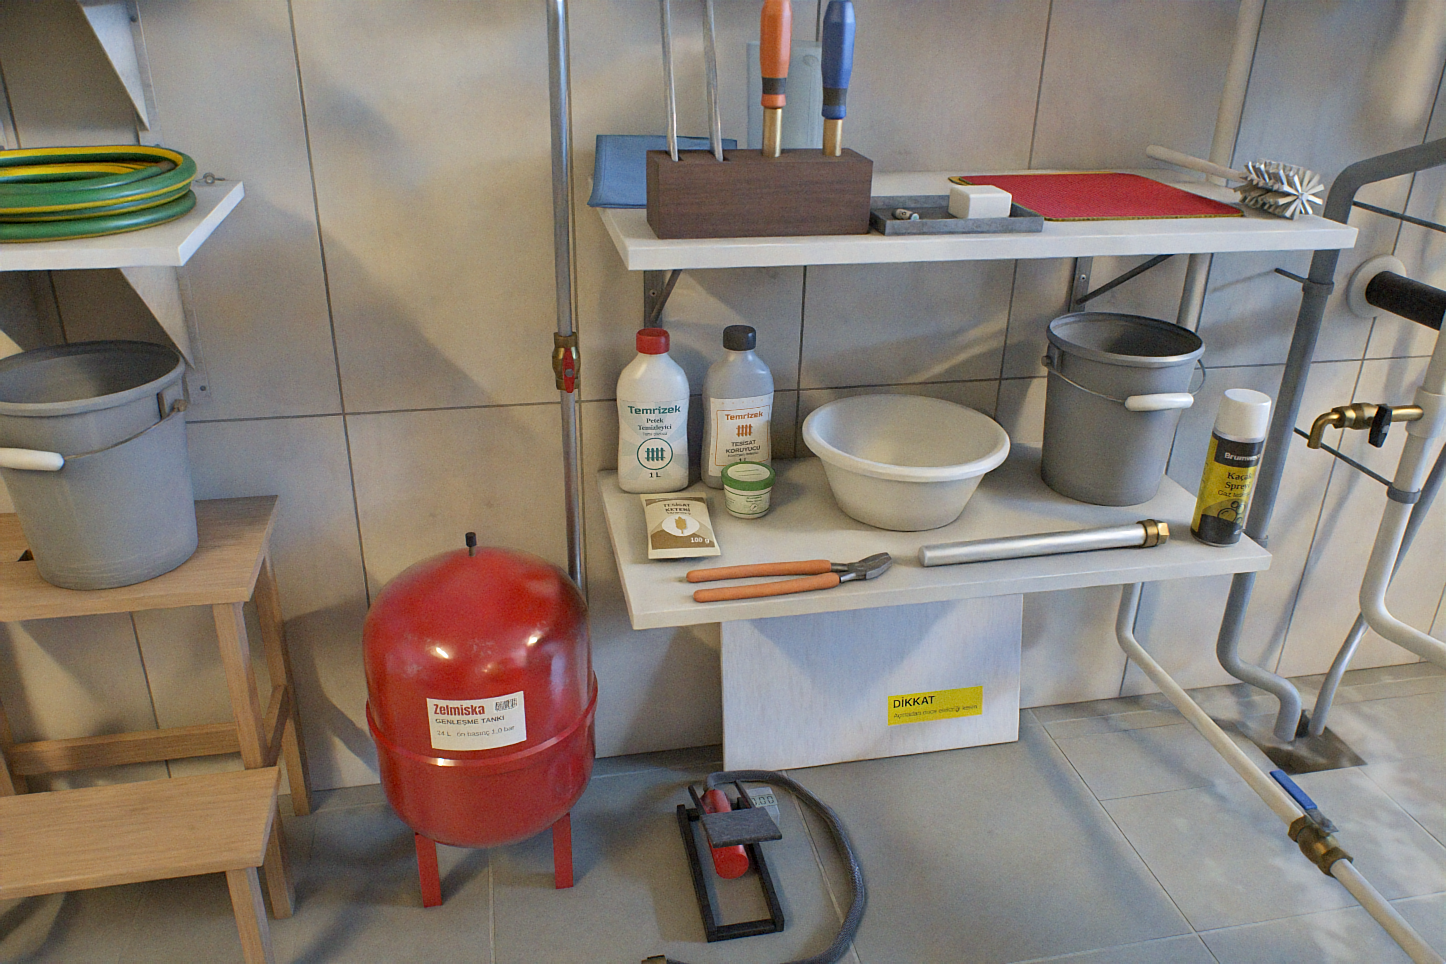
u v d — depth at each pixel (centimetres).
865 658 173.3
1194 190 138.4
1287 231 118.6
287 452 145.0
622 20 131.5
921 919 148.4
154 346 129.7
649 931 145.5
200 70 124.6
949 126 145.1
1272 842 163.0
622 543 136.1
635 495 148.2
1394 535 155.9
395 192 134.3
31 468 113.2
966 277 154.6
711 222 108.2
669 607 123.0
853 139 143.2
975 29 140.5
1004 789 172.1
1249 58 142.2
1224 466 134.7
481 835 135.6
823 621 170.5
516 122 133.8
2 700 151.3
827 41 106.4
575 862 156.2
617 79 134.1
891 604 128.4
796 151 113.1
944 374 160.3
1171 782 174.5
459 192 135.9
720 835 140.7
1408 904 152.8
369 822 162.3
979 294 156.1
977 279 155.1
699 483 152.0
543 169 136.8
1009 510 146.8
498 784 132.6
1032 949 144.4
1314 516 186.1
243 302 136.0
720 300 148.6
